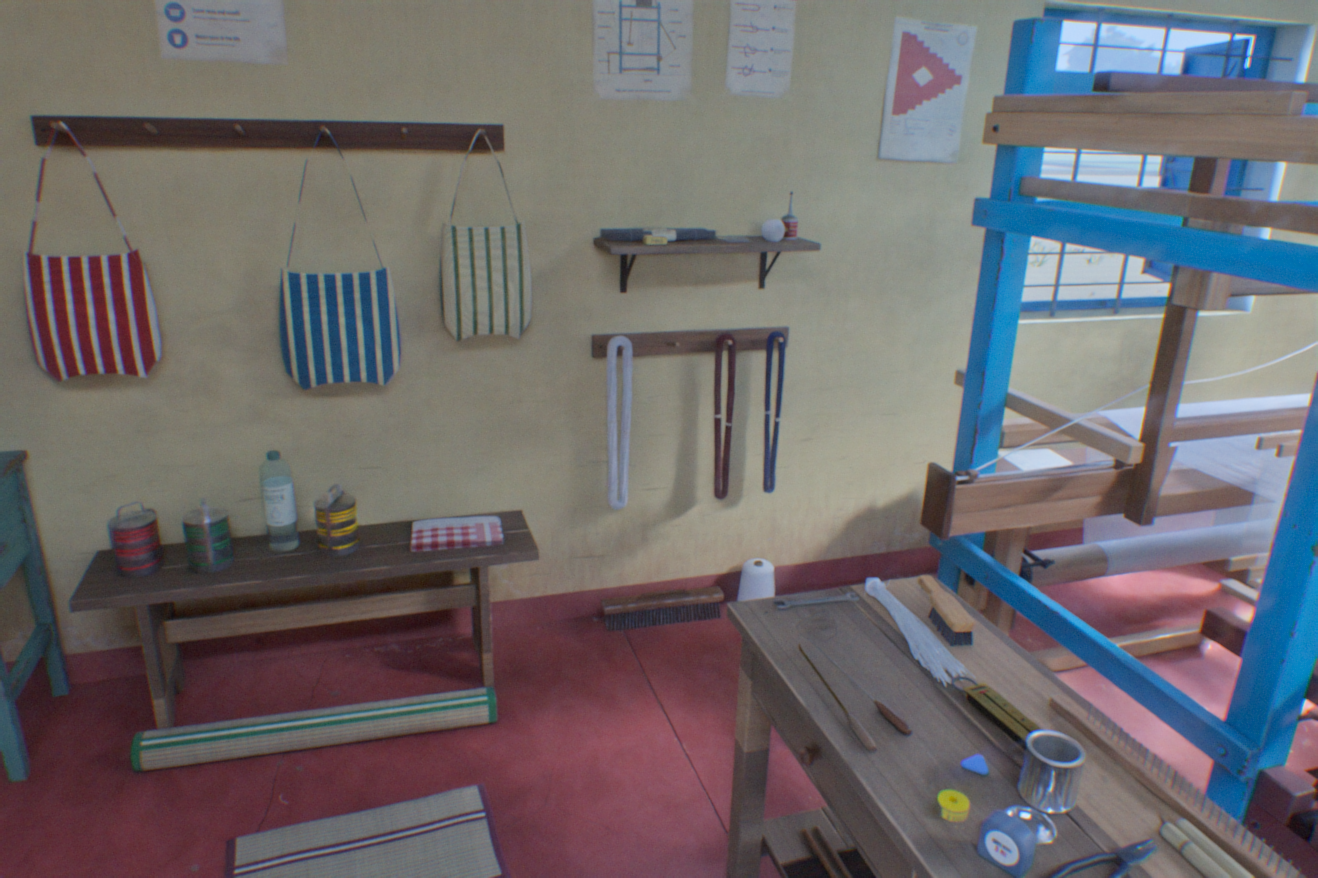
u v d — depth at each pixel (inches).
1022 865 44.45
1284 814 65.80
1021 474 87.14
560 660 113.89
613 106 103.95
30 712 100.95
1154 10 121.68
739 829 74.08
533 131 102.21
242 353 100.42
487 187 102.64
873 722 56.50
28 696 103.67
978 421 96.01
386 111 97.07
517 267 102.96
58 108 88.21
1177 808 49.39
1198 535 107.96
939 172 118.92
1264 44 136.16
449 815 88.00
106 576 95.31
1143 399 141.93
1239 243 63.91
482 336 107.82
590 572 122.22
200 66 90.68
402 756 96.06
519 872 81.75
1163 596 133.55
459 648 115.80
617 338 109.50
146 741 91.63
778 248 107.02
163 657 97.86
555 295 108.88
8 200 89.36
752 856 75.39
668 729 101.59
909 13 110.90
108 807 87.67
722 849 85.01
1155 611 129.31
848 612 69.15
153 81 89.88
